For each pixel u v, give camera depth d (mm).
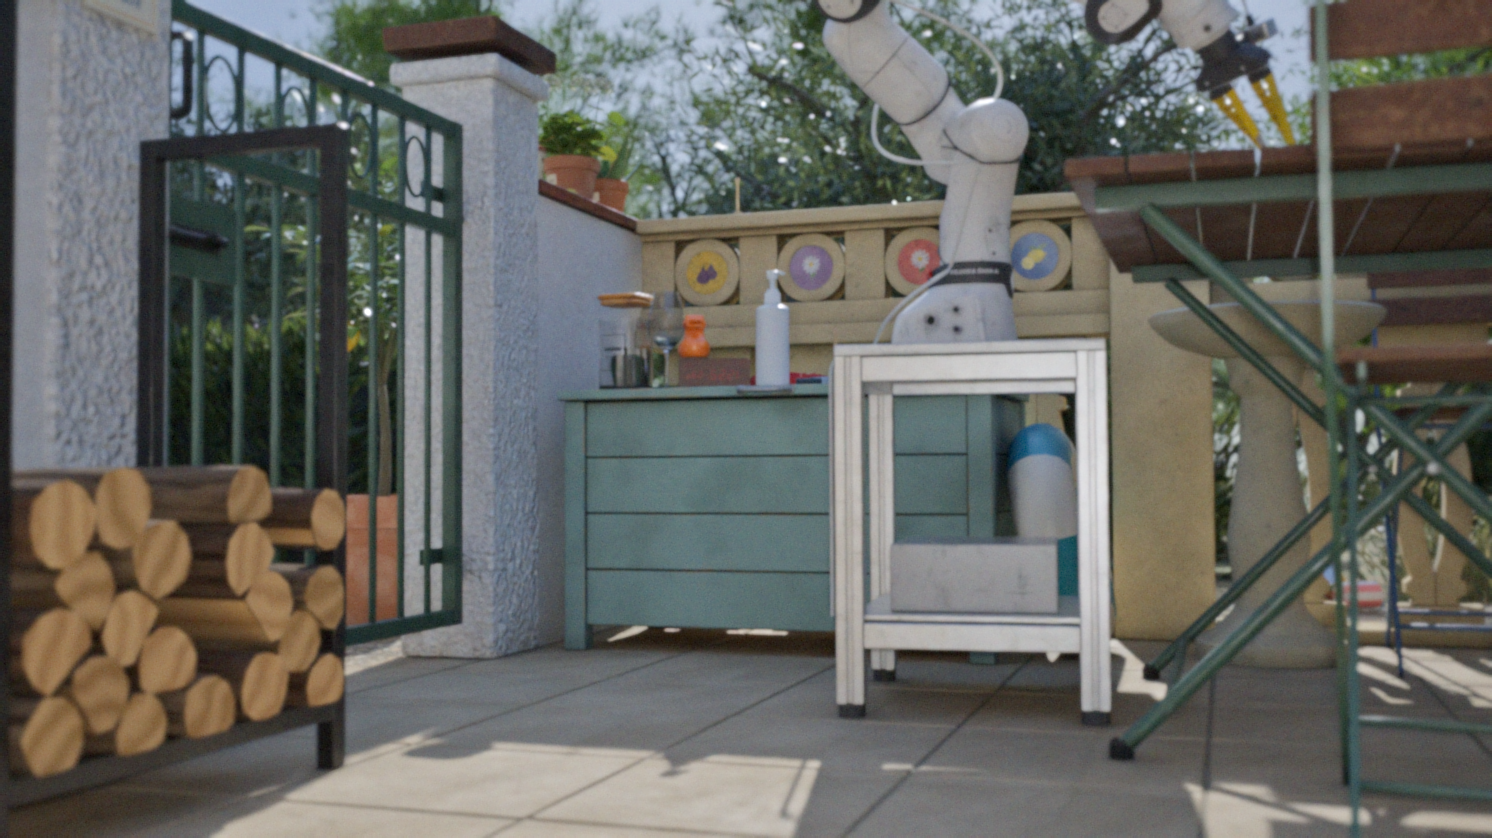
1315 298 3055
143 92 1941
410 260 2917
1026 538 2363
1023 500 2730
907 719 2118
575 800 1603
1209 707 2230
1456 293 2972
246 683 1603
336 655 1786
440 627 2733
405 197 2651
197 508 1596
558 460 3155
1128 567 3104
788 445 2856
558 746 1925
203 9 2125
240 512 1603
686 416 2924
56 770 1343
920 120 2292
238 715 1611
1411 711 2165
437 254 2899
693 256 3511
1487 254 2350
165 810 1566
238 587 1589
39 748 1324
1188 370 3079
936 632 2107
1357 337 2705
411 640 2888
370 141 2555
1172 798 1598
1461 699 2274
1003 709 2203
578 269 3267
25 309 1760
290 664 1685
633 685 2474
